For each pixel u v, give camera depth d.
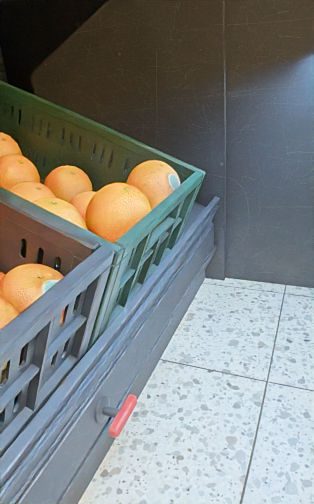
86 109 0.905
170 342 0.776
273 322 0.812
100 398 0.456
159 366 0.716
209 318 0.840
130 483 0.514
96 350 0.414
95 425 0.451
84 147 0.638
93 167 0.649
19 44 0.889
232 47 0.749
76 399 0.379
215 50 0.749
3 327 0.234
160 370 0.706
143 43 0.791
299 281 0.923
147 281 0.538
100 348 0.418
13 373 0.276
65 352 0.379
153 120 0.859
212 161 0.853
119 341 0.455
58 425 0.352
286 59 0.725
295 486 0.491
